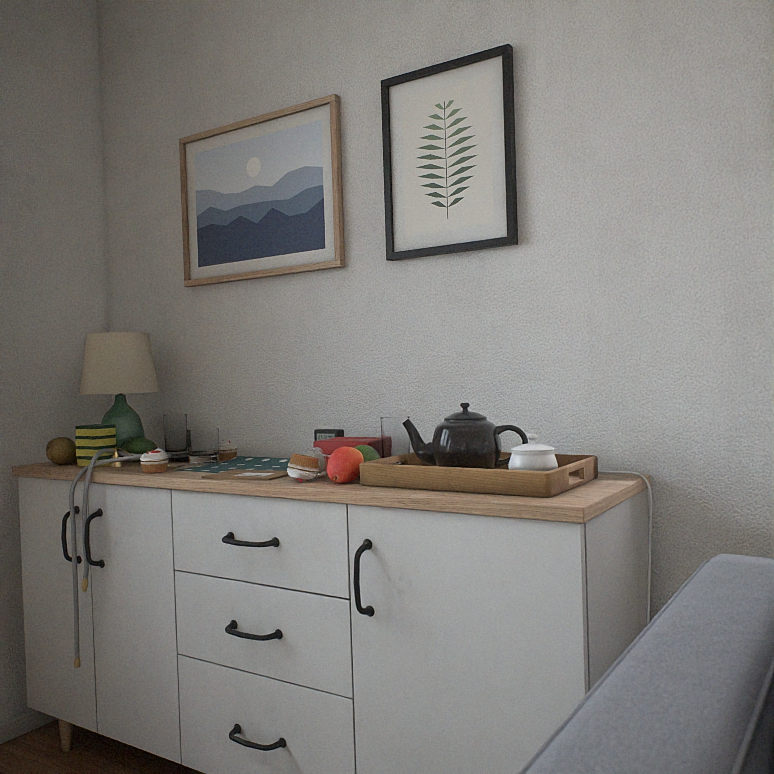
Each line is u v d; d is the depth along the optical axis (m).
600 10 1.579
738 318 1.455
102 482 1.857
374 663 1.441
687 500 1.518
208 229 2.209
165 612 1.764
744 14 1.431
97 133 2.470
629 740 0.525
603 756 0.505
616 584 1.358
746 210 1.441
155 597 1.782
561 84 1.630
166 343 2.347
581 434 1.633
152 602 1.788
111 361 2.089
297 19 2.020
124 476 1.810
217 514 1.659
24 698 2.233
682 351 1.513
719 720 0.553
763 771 0.536
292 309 2.064
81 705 1.956
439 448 1.480
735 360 1.460
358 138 1.925
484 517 1.303
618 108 1.565
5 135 2.210
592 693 0.628
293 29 2.028
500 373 1.732
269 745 1.556
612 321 1.587
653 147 1.530
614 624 1.345
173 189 2.305
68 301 2.373
